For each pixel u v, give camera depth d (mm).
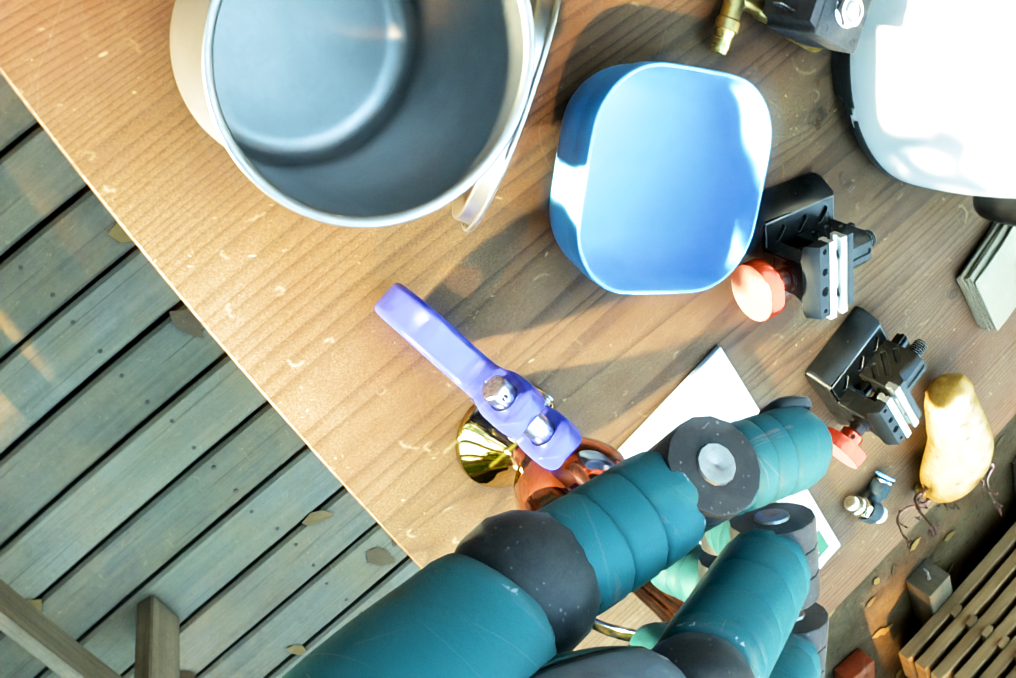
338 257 354
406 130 317
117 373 1054
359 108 334
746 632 124
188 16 248
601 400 461
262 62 307
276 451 1221
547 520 124
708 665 115
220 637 1276
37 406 1009
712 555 197
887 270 553
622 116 396
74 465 1062
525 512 126
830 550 632
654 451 139
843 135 486
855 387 550
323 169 315
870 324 541
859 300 548
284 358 357
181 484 1158
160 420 1108
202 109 254
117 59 279
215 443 1181
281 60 311
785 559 145
